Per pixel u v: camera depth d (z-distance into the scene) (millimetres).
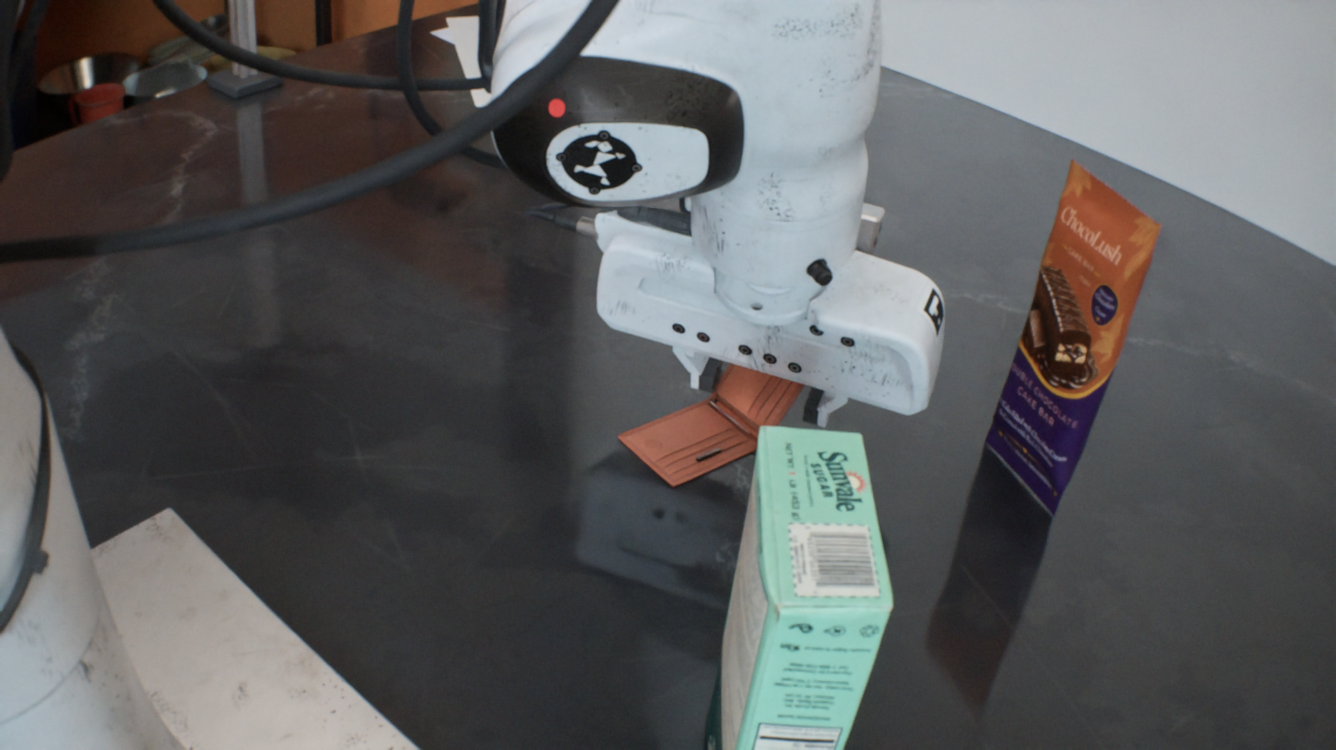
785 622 366
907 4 1230
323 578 592
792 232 552
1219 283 933
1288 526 670
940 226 966
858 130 518
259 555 601
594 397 736
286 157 993
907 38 1249
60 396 697
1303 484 707
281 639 540
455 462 676
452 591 593
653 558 623
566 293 835
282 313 791
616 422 717
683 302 661
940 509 670
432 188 957
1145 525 666
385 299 813
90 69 2514
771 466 414
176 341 755
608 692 546
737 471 687
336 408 709
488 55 511
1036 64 1153
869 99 511
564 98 481
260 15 2912
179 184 943
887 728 536
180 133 1029
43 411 312
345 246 871
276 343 761
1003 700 552
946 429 733
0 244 285
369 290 822
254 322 780
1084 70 1117
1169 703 550
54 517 321
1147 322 865
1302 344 862
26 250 284
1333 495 699
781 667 379
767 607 371
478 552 617
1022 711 546
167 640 530
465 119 268
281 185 948
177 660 521
